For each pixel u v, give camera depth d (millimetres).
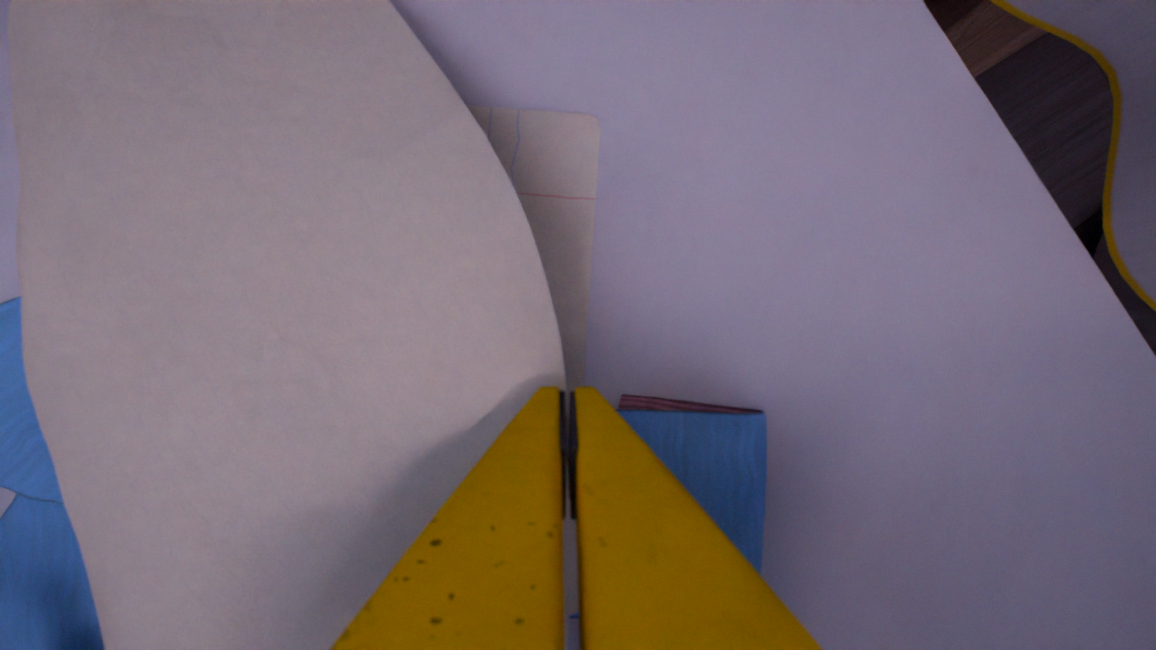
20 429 215
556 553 119
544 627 106
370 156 189
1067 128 1121
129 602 170
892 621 233
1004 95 1117
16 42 199
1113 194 246
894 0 250
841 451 236
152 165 186
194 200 184
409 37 207
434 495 185
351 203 186
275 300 181
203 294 179
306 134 192
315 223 185
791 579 232
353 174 188
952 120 248
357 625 106
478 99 236
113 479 171
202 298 179
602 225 236
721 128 242
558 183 234
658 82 241
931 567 235
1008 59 1122
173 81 196
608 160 238
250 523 175
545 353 168
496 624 106
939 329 242
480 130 187
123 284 177
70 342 175
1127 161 243
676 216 238
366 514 182
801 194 242
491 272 175
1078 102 1126
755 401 235
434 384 182
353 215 185
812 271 240
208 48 202
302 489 178
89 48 197
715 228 239
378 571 182
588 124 234
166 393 174
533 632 105
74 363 174
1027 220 248
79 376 174
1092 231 1079
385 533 183
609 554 118
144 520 170
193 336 177
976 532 237
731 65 244
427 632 105
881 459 237
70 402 173
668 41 243
